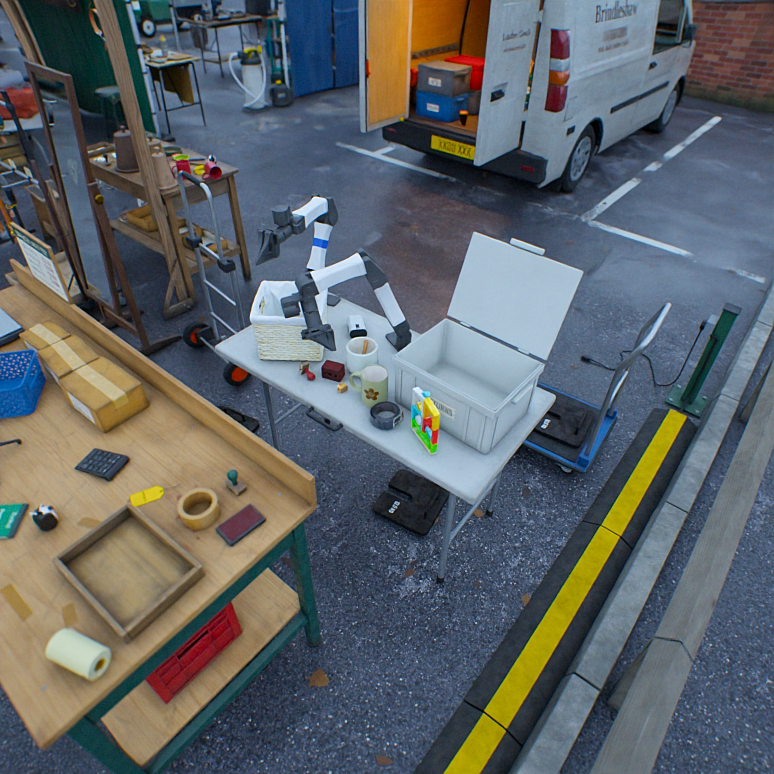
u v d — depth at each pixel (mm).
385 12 4372
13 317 2113
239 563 1353
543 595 2178
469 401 1677
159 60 5999
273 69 8500
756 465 2104
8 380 1826
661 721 1433
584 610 2124
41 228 4287
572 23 3997
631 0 4690
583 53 4288
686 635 1582
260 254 1948
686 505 2434
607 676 1874
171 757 1542
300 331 2010
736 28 7890
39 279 2095
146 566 1332
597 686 1849
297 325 1985
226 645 1748
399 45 4663
